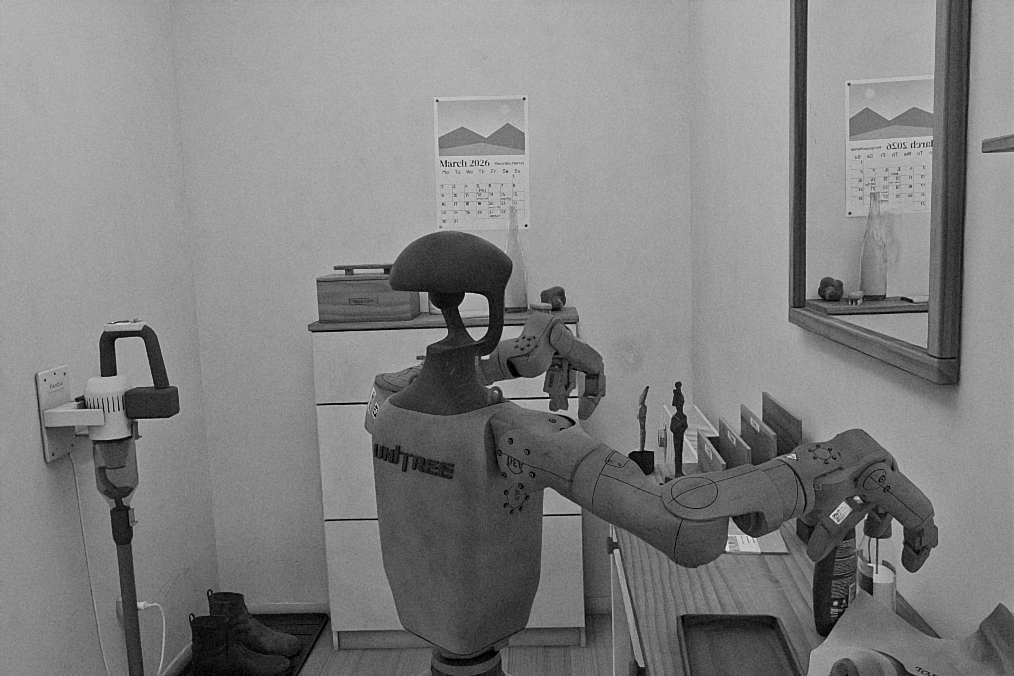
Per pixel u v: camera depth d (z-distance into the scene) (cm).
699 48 247.8
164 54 265.0
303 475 288.4
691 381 278.7
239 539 292.3
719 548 79.9
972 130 91.5
